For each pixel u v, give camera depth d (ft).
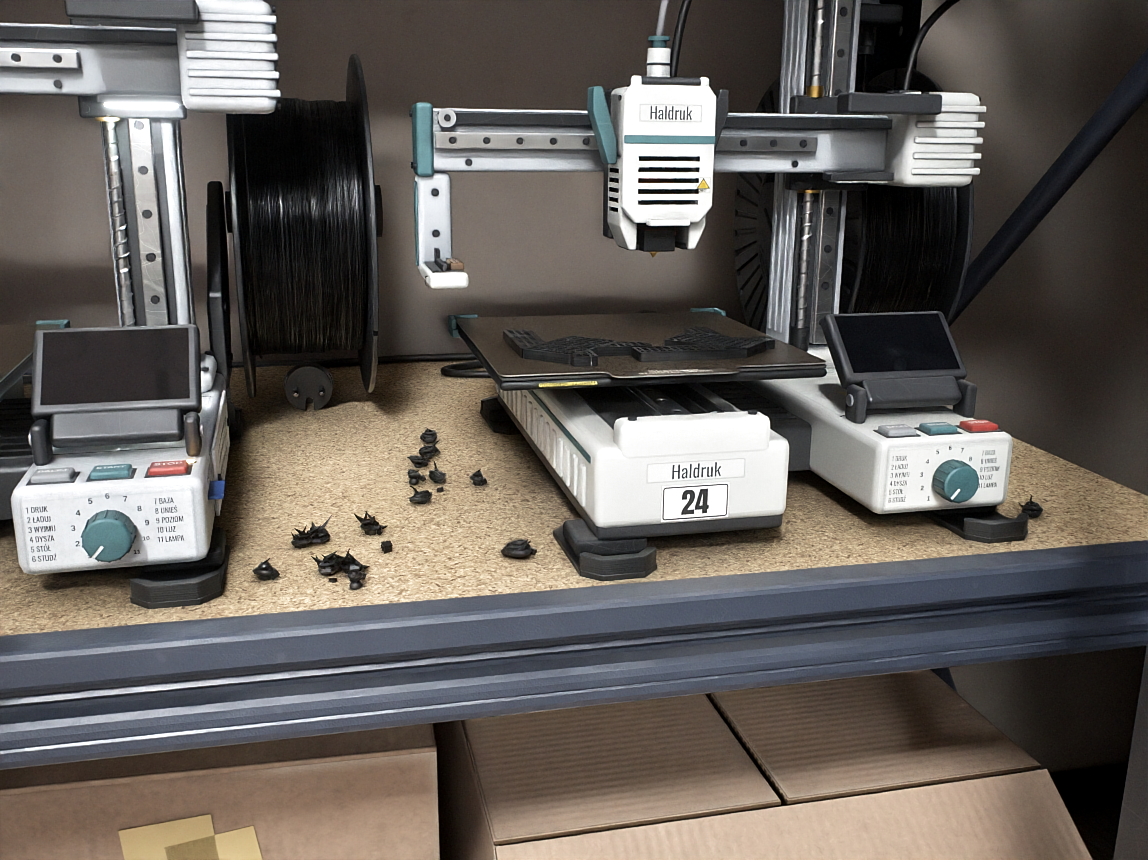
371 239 2.335
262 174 2.372
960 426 1.996
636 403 2.046
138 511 1.648
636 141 1.983
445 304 3.629
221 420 2.071
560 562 1.822
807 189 2.362
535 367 1.906
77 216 3.308
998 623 1.846
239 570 1.775
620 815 2.200
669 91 1.976
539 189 3.604
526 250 3.645
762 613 1.722
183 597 1.636
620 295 3.758
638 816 2.197
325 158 2.421
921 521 2.036
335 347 2.671
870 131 2.298
